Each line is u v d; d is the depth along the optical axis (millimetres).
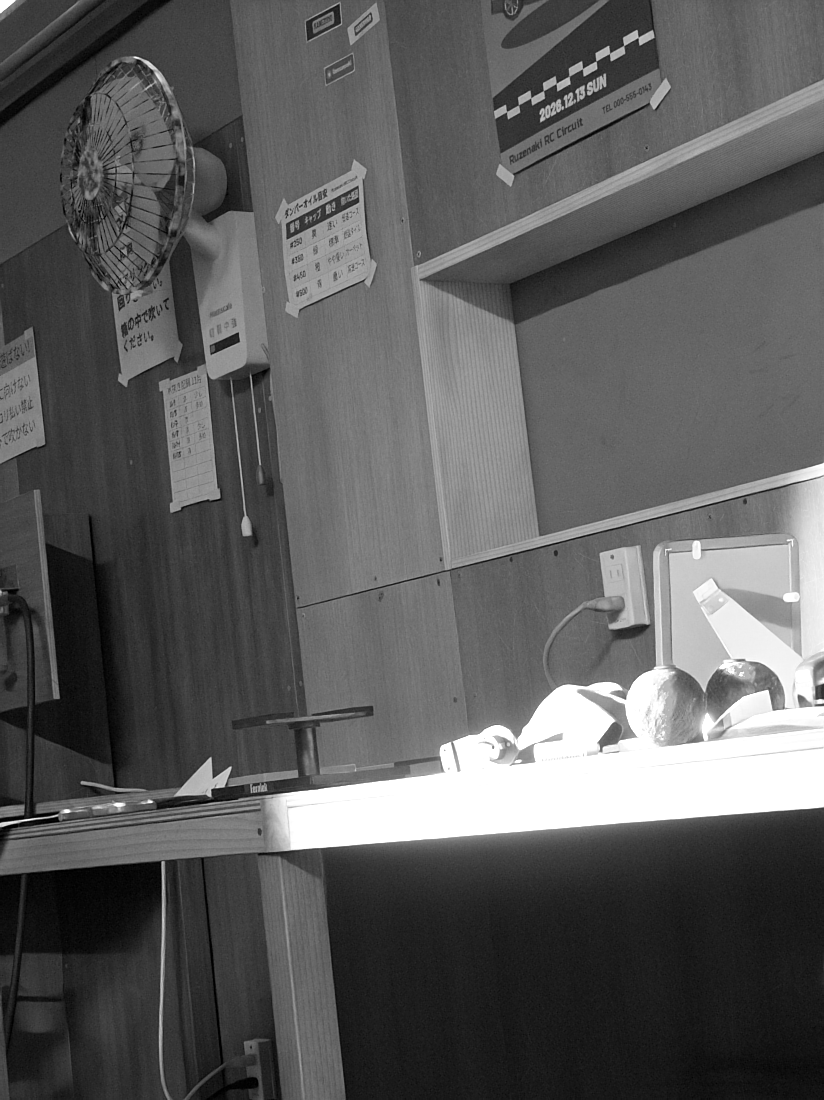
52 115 4083
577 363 2865
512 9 2716
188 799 2548
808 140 2447
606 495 2827
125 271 3872
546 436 2922
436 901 2914
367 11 2973
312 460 3125
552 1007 2721
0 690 3791
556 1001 2714
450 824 1811
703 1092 2504
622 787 1633
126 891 3950
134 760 3911
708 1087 2497
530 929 2751
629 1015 2603
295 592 3174
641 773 1615
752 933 2429
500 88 2739
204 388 3656
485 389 2926
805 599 2345
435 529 2887
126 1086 3971
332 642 3098
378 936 3028
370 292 2992
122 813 2426
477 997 2847
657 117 2511
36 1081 4273
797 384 2545
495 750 1854
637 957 2588
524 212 2713
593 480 2847
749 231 2601
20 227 4211
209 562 3672
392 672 2979
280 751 3508
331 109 3055
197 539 3703
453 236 2834
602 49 2578
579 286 2857
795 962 2378
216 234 3498
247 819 2076
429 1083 2941
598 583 2621
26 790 3537
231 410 3597
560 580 2679
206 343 3551
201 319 3561
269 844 2044
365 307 3003
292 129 3138
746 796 1526
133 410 3871
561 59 2640
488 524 2897
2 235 4276
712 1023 2487
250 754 3584
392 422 2960
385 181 2954
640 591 2547
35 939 4260
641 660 2563
